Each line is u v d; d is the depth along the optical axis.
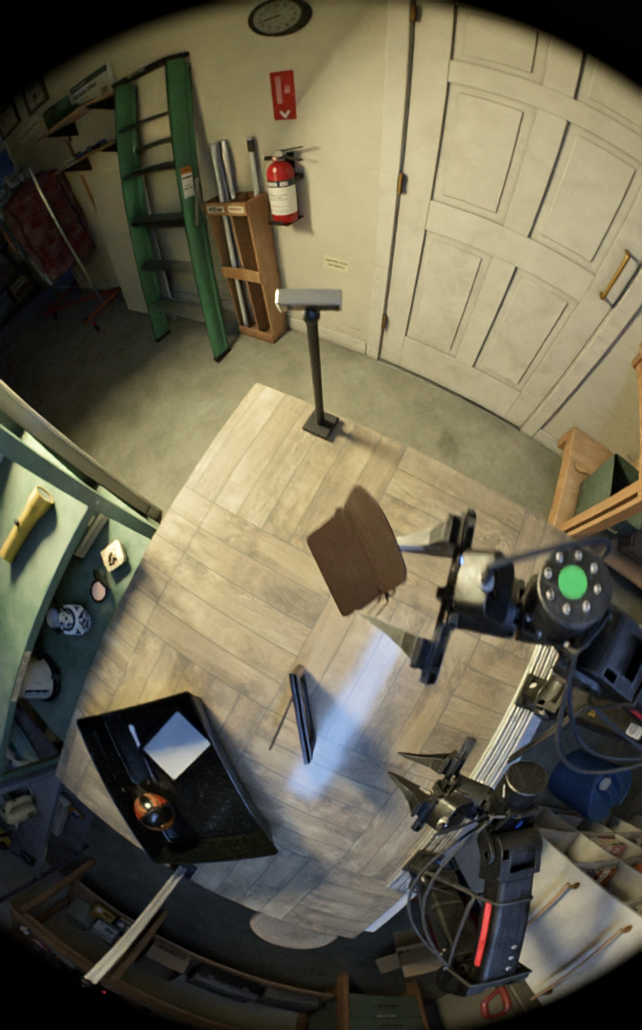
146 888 0.888
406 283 1.215
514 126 0.366
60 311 2.163
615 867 0.372
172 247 1.488
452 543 0.306
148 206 1.118
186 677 0.602
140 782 0.522
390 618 0.633
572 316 0.902
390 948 0.753
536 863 0.195
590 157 0.317
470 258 0.952
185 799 0.516
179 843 0.468
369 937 0.809
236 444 0.742
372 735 0.567
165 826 0.440
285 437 0.744
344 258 1.224
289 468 0.722
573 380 1.138
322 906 0.420
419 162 0.655
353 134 0.617
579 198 0.482
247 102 0.515
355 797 0.527
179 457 1.619
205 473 0.724
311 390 1.709
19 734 0.682
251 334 1.816
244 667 0.609
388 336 1.572
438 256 1.016
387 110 0.475
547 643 0.235
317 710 0.585
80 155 0.580
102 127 0.529
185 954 0.533
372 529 0.299
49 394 1.824
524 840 0.228
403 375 1.732
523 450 1.601
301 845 0.488
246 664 0.611
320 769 0.548
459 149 0.545
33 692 0.696
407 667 0.605
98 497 0.585
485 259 0.925
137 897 0.842
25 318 2.246
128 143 0.623
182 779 0.532
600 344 0.903
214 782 0.534
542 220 0.646
